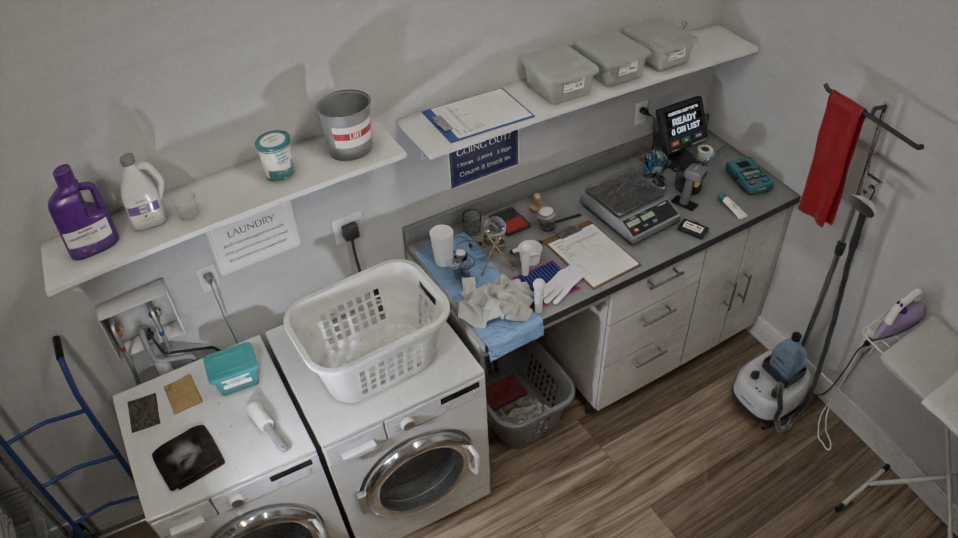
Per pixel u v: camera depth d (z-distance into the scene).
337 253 2.776
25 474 2.338
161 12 1.900
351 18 2.227
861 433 3.162
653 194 2.936
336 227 2.693
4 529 2.239
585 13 2.677
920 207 2.481
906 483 2.745
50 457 2.602
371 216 2.753
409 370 2.525
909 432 2.888
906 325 2.504
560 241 2.877
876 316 2.877
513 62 2.653
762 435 3.242
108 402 2.609
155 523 2.134
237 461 2.275
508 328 2.567
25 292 2.162
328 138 2.264
